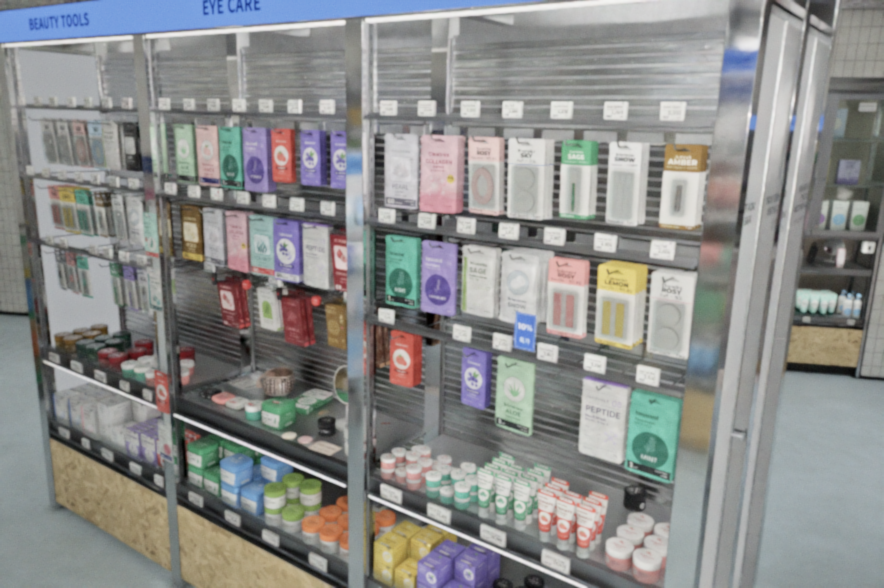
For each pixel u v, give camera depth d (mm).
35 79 2956
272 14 1956
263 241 2263
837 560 3078
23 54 2906
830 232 5057
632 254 1496
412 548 2168
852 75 4831
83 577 2854
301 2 1887
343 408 2559
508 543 1826
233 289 2575
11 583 2815
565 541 1743
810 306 5259
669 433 1565
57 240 3127
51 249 3112
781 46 1573
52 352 3102
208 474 2610
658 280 1553
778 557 3085
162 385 2582
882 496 3617
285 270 2214
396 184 1886
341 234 2059
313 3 1863
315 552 2293
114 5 2366
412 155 1840
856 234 5032
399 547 2131
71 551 3018
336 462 2161
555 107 1526
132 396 2751
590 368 1588
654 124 1407
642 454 1612
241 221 2307
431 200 1831
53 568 2907
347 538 2262
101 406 2980
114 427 2959
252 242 2293
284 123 2508
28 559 2963
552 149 1679
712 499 1739
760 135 1552
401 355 2005
